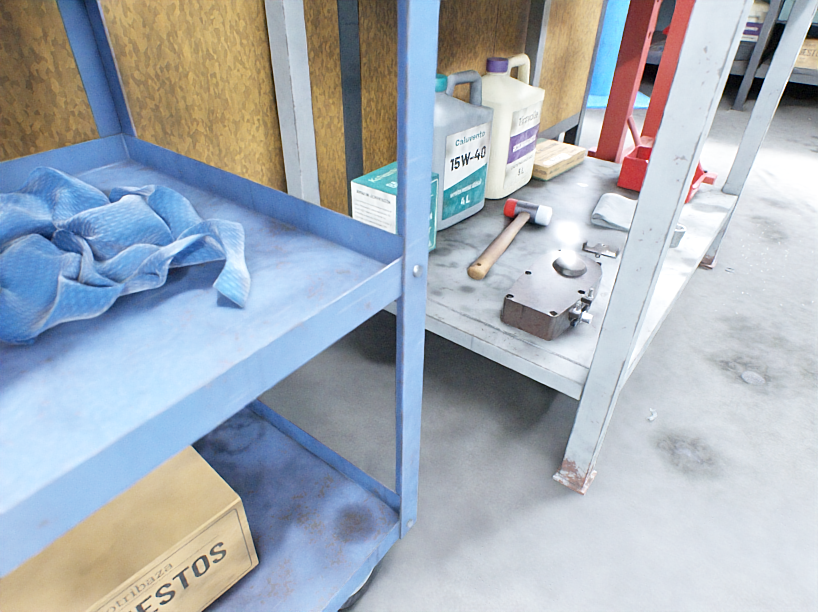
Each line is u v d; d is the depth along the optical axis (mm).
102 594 436
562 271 869
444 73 1200
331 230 472
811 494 816
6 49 561
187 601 517
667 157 525
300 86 814
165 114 723
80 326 376
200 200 554
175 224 455
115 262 411
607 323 652
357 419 929
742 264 1392
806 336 1142
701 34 463
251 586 564
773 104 1141
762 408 965
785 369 1053
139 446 263
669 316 1196
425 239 407
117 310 392
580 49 1758
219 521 504
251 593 558
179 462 545
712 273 1353
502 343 794
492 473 840
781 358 1081
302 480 674
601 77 2742
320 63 905
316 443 690
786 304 1242
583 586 696
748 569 717
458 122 977
